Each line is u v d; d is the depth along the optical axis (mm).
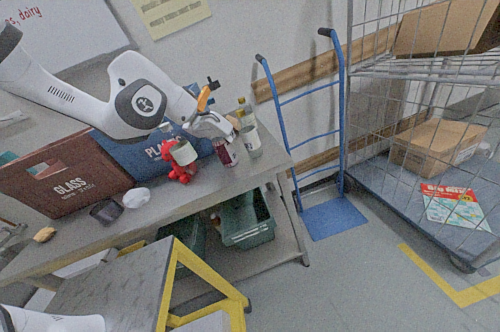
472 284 754
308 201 1401
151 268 442
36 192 637
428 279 812
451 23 552
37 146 858
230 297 789
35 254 559
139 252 501
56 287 616
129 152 633
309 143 1231
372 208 1176
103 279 466
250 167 545
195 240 955
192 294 912
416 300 772
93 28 669
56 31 652
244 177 513
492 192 863
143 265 458
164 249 479
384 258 933
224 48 809
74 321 332
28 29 633
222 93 916
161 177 707
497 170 940
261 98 957
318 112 1109
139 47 739
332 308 843
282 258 906
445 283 783
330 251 1049
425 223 853
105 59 704
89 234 547
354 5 831
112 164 650
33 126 809
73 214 706
